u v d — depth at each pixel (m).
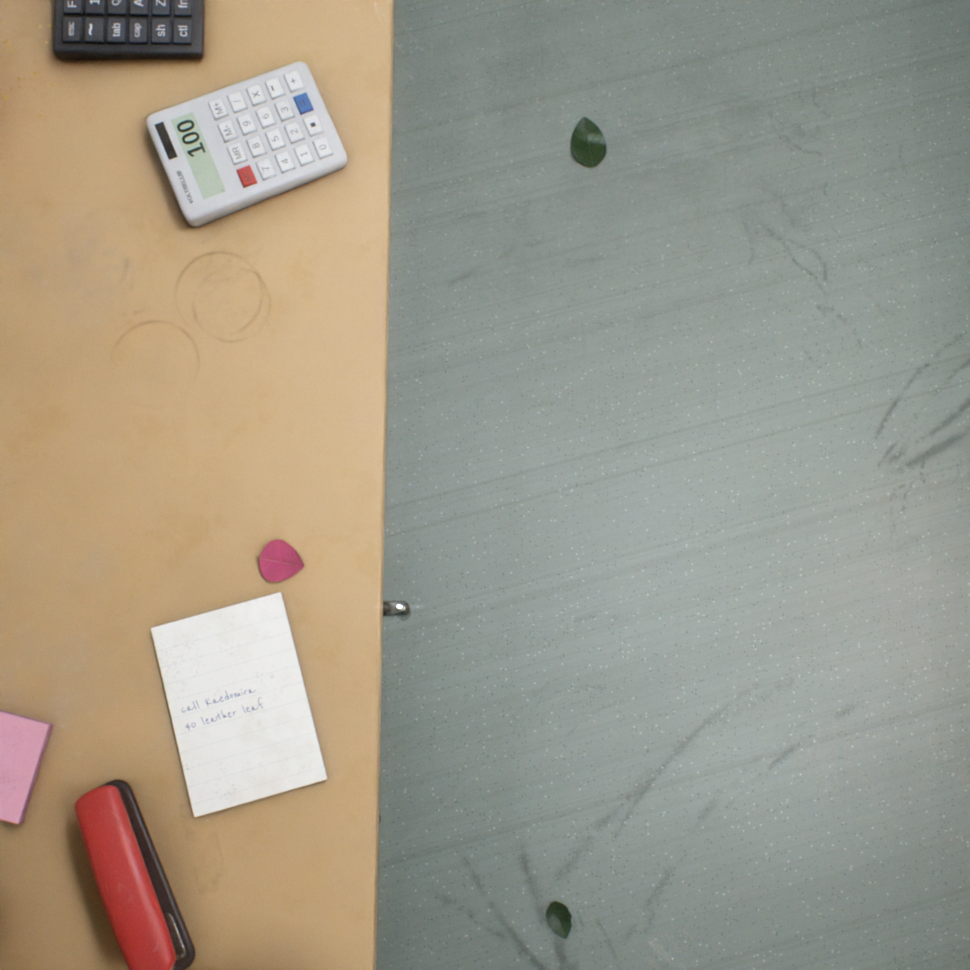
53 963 0.927
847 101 1.863
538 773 1.681
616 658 1.710
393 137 1.841
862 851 1.669
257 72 1.057
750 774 1.685
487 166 1.835
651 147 1.845
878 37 1.882
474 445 1.760
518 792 1.676
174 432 1.000
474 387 1.775
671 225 1.823
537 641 1.712
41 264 1.024
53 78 1.053
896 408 1.779
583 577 1.729
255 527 0.988
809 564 1.737
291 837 0.946
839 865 1.665
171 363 1.010
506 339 1.788
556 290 1.803
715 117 1.855
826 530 1.746
